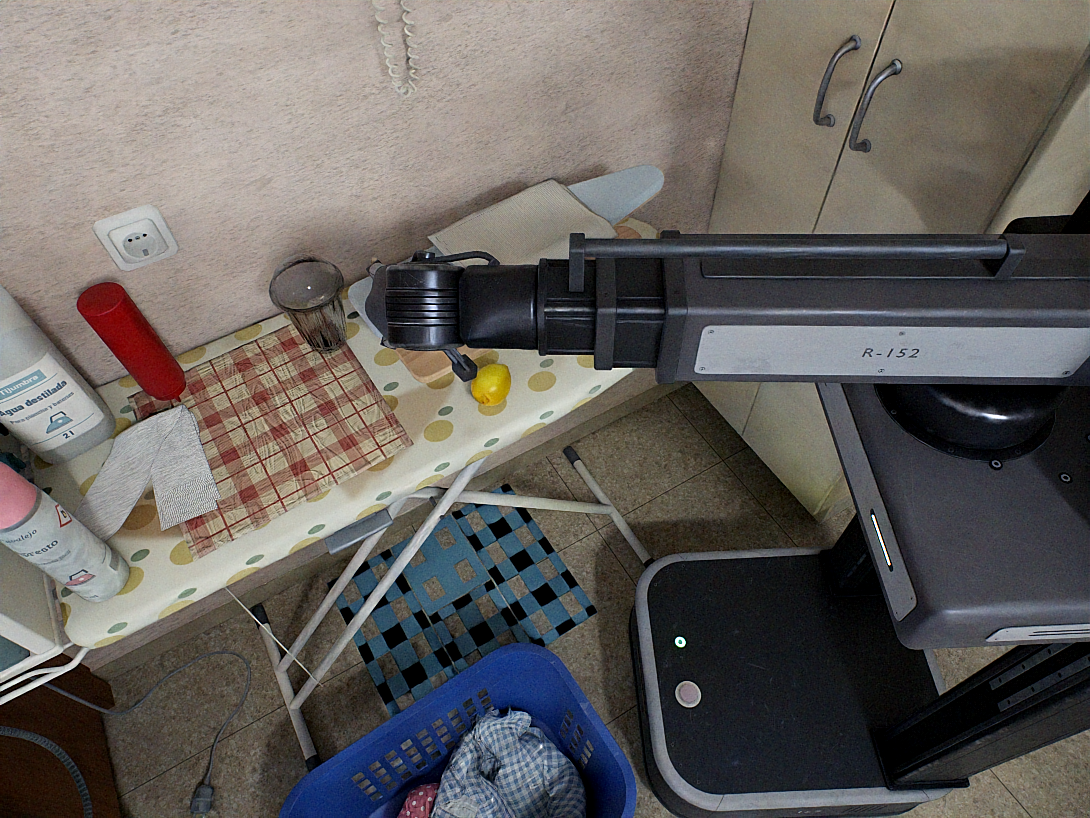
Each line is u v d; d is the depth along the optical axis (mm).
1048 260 585
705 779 1309
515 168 1235
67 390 919
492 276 609
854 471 721
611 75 1201
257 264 1110
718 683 1403
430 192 1180
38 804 1210
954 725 1082
